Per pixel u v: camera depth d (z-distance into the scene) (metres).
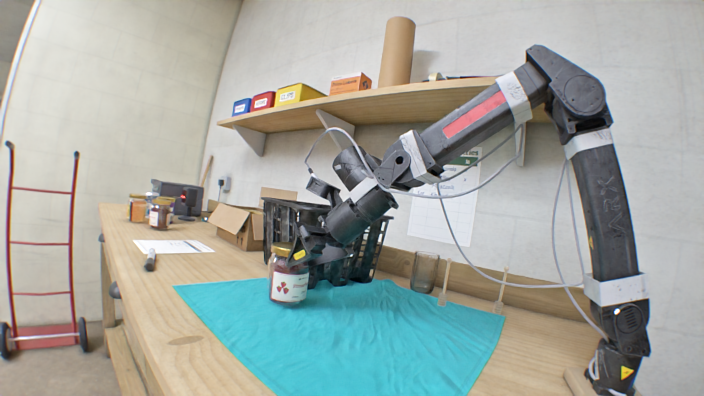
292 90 0.985
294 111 0.970
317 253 0.402
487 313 0.555
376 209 0.413
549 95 0.309
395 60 0.782
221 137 1.801
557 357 0.353
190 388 0.213
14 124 0.923
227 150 1.717
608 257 0.243
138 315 0.311
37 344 0.924
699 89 0.391
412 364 0.333
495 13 0.748
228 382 0.240
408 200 0.902
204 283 0.494
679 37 0.411
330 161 1.130
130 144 1.533
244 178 1.539
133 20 1.362
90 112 1.285
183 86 1.763
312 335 0.381
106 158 1.415
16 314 0.963
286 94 1.007
